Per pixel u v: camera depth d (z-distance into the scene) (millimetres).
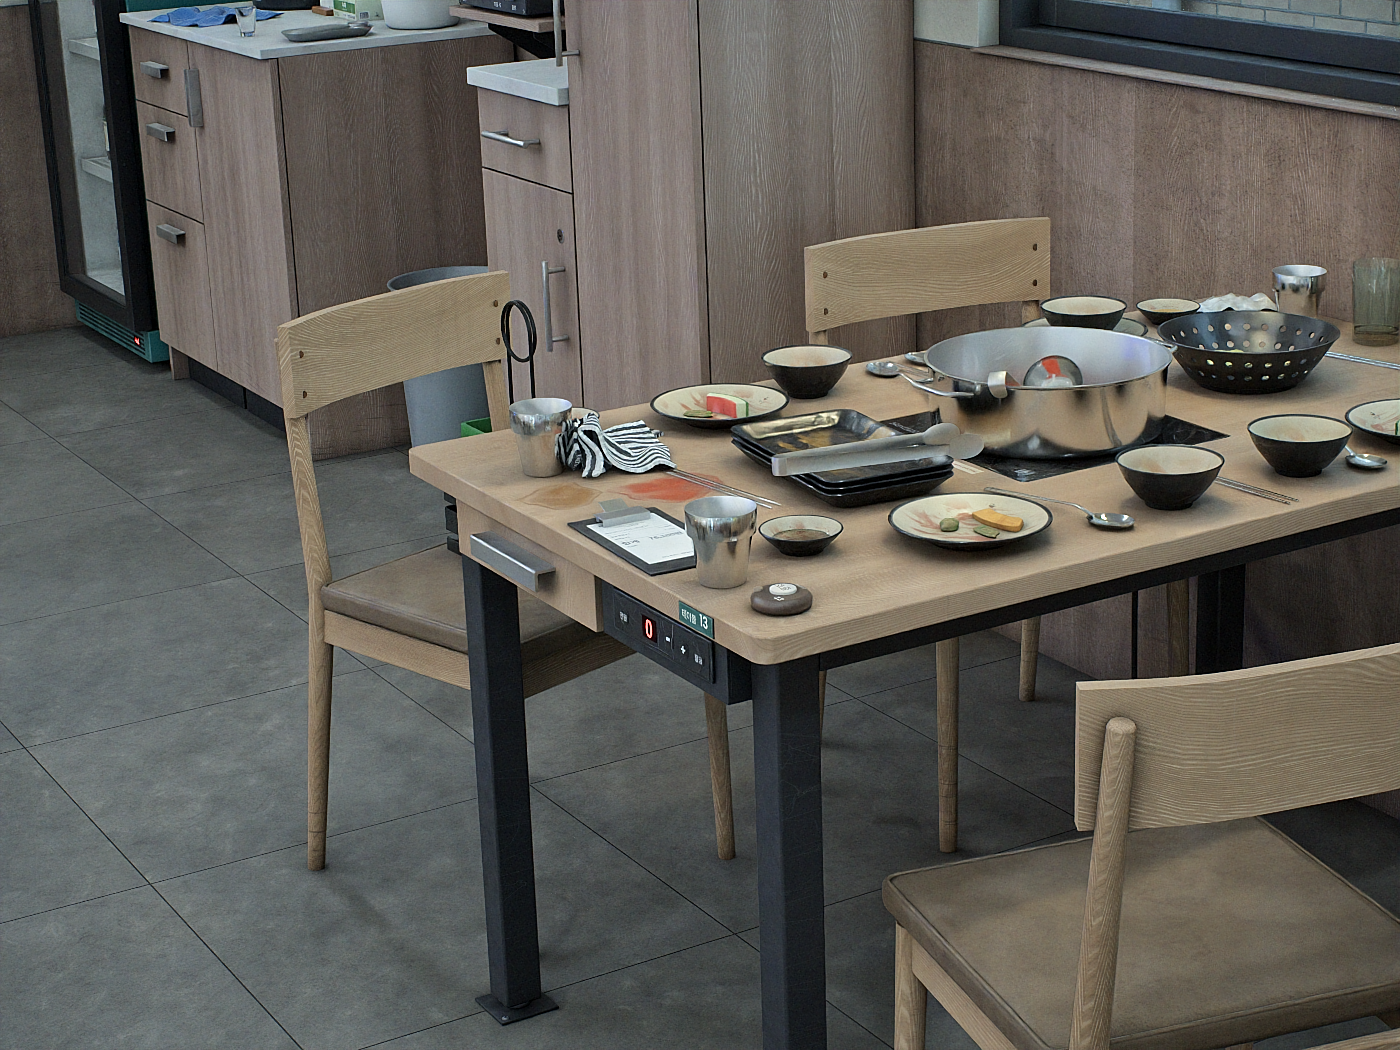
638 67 4277
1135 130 3892
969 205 4294
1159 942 2378
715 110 4175
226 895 3570
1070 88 4008
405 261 5611
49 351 6675
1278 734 2101
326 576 3472
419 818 3795
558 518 2762
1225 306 3528
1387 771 2148
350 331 3486
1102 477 2836
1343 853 3575
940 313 4425
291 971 3348
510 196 4787
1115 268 3994
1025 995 2300
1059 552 2597
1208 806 2102
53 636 4602
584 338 4633
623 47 4309
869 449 2816
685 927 3429
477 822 3774
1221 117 3722
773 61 4209
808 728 2498
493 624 3057
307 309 5520
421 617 3319
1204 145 3765
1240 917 2428
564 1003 3241
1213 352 3095
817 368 3150
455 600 3364
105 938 3457
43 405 6152
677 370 4355
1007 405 2888
